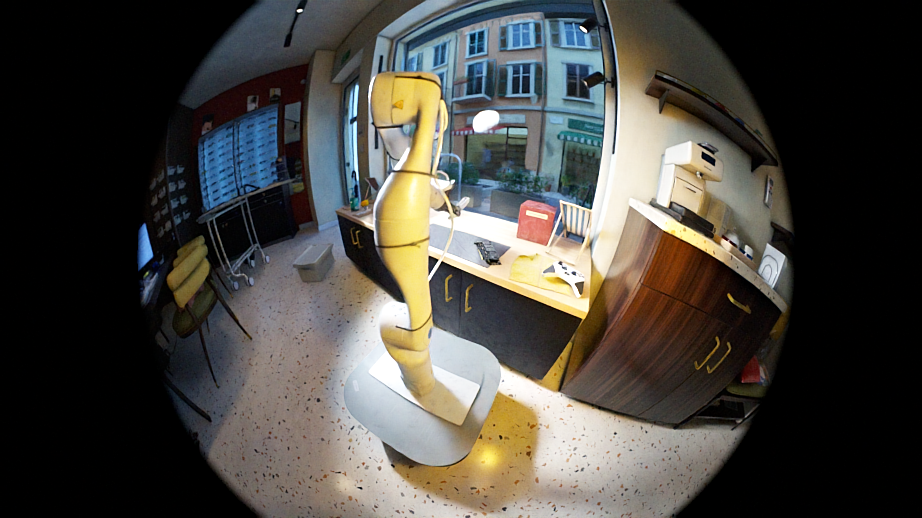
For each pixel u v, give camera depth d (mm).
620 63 302
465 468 417
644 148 437
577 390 575
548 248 840
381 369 521
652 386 352
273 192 1652
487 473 396
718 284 166
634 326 374
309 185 2093
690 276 234
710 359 174
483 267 669
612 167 613
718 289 167
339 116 1896
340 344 872
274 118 1296
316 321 975
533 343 652
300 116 1624
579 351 684
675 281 269
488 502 277
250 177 1422
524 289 576
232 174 1120
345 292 1276
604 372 475
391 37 895
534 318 608
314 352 774
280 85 1045
